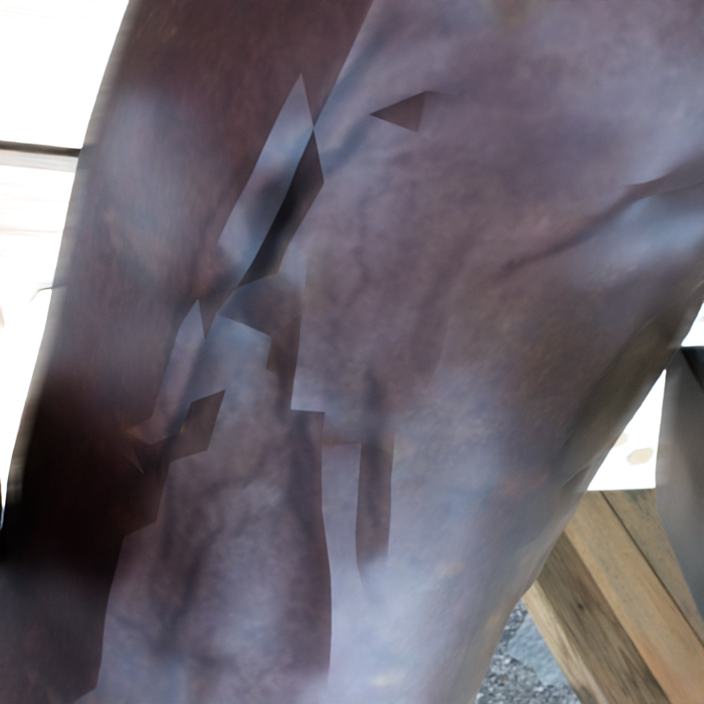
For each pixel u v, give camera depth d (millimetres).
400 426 108
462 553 118
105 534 120
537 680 2549
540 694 2592
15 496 135
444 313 103
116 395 118
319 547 113
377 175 99
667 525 139
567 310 108
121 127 115
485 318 105
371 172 99
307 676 118
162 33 112
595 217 102
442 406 109
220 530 114
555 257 104
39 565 131
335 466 110
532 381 111
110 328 119
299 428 110
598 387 118
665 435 139
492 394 110
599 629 1411
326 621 115
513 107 96
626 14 95
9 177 328
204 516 114
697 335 482
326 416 109
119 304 117
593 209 102
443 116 97
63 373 126
